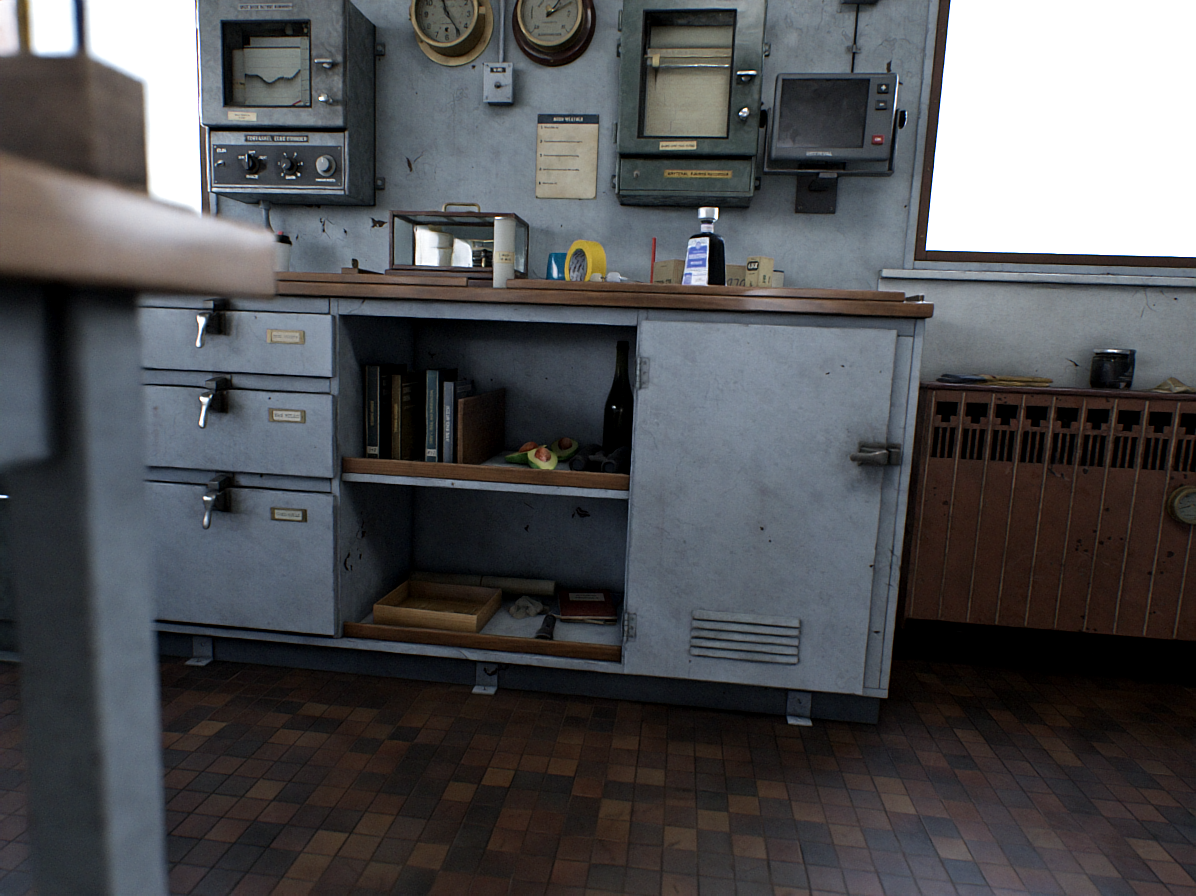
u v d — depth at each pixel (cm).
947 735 159.0
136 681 39.9
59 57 34.5
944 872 117.1
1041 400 174.7
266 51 188.3
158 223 32.8
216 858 113.7
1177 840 127.3
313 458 162.9
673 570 156.3
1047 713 170.6
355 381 170.0
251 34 197.7
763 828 126.0
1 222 25.3
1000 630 195.2
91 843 38.4
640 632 159.0
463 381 176.4
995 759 150.4
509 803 129.9
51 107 34.8
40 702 37.7
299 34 196.2
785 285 192.7
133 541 39.1
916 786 139.9
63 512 36.0
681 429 152.2
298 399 161.5
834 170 173.1
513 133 195.9
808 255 191.0
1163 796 140.0
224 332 161.2
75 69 34.4
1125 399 172.4
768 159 189.1
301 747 144.5
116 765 38.8
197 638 179.5
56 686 37.4
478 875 112.4
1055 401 174.3
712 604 156.3
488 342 203.0
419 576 204.4
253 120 184.8
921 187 185.1
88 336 35.4
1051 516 177.9
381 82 198.4
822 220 189.4
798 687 156.4
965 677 187.7
